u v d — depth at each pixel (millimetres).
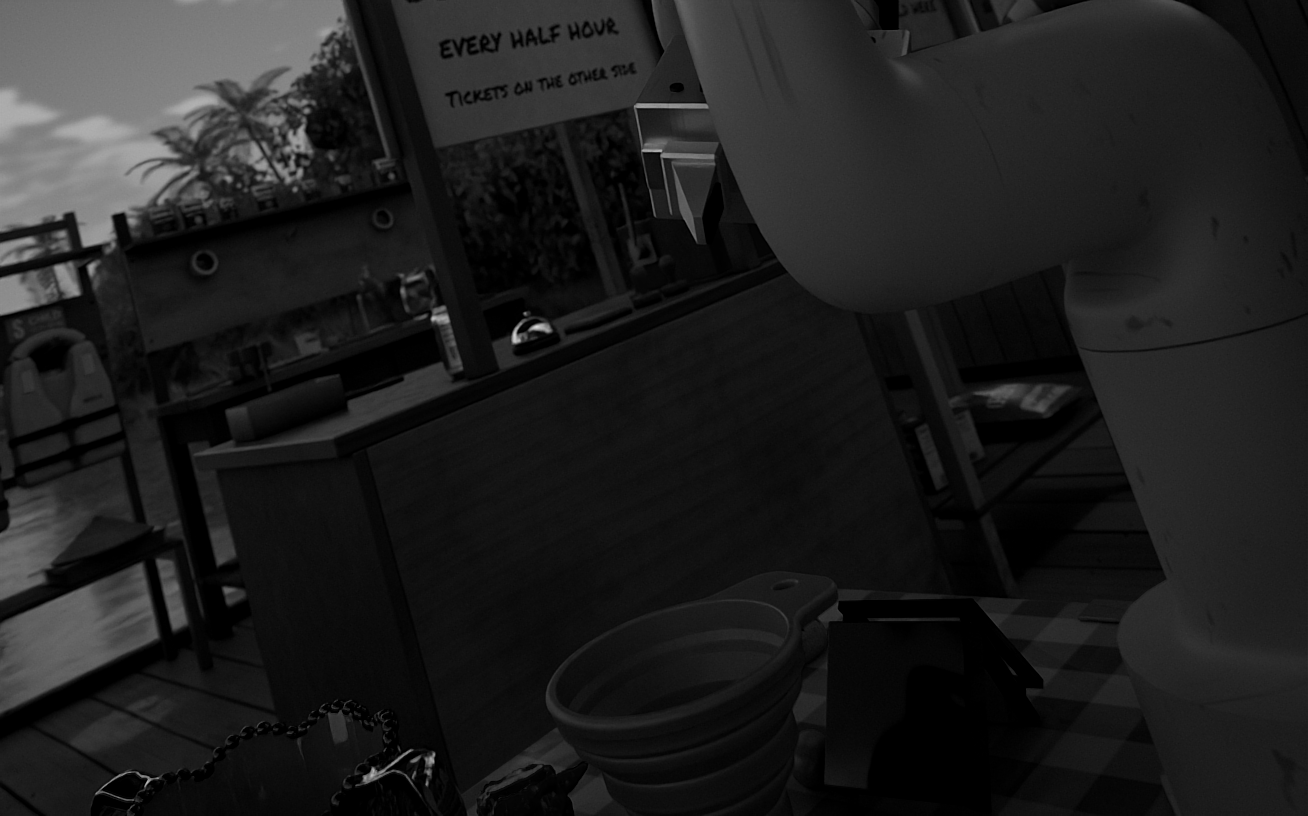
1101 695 477
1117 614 538
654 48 2155
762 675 367
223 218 4438
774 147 327
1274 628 317
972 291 338
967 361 4242
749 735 363
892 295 328
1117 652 508
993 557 2231
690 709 358
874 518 2030
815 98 315
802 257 336
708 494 1810
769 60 321
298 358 4043
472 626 1486
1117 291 344
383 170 4936
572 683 424
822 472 1987
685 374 1866
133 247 4158
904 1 2771
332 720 444
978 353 4203
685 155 447
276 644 1725
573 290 13019
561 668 423
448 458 1547
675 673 441
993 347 4154
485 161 13669
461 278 1663
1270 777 303
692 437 1829
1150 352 334
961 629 453
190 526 4000
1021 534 2627
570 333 1906
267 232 4605
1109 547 2404
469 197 13796
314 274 4672
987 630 471
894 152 314
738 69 331
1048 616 563
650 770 363
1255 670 320
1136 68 332
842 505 1991
